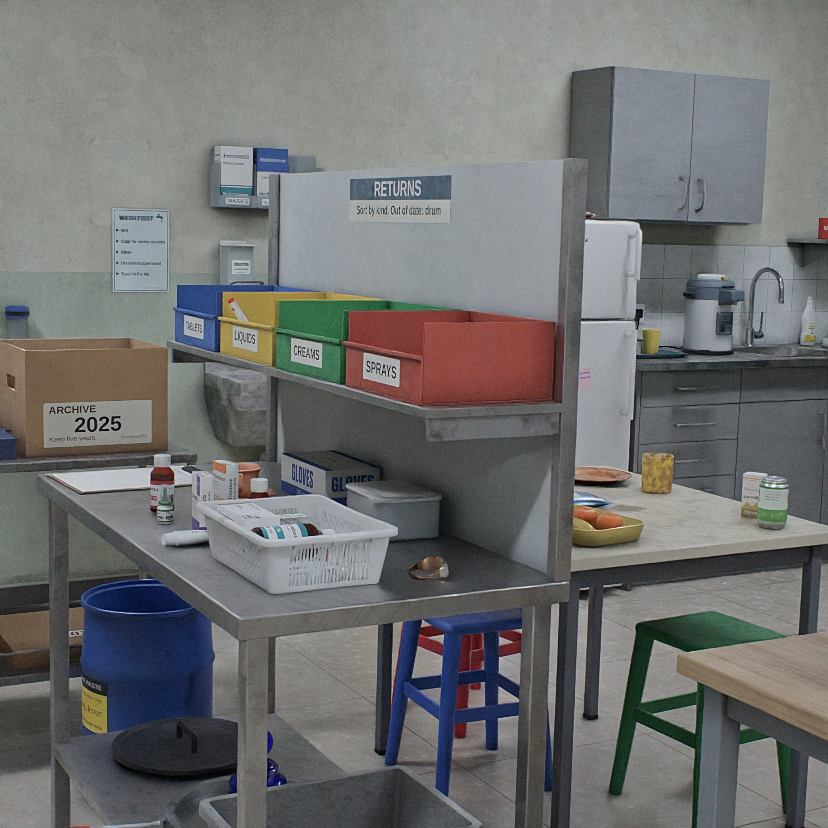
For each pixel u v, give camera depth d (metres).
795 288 6.555
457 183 2.483
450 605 2.143
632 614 5.258
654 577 3.073
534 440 2.295
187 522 2.601
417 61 5.507
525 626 2.265
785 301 6.537
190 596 2.165
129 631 3.304
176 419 5.239
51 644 3.075
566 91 5.842
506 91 5.709
